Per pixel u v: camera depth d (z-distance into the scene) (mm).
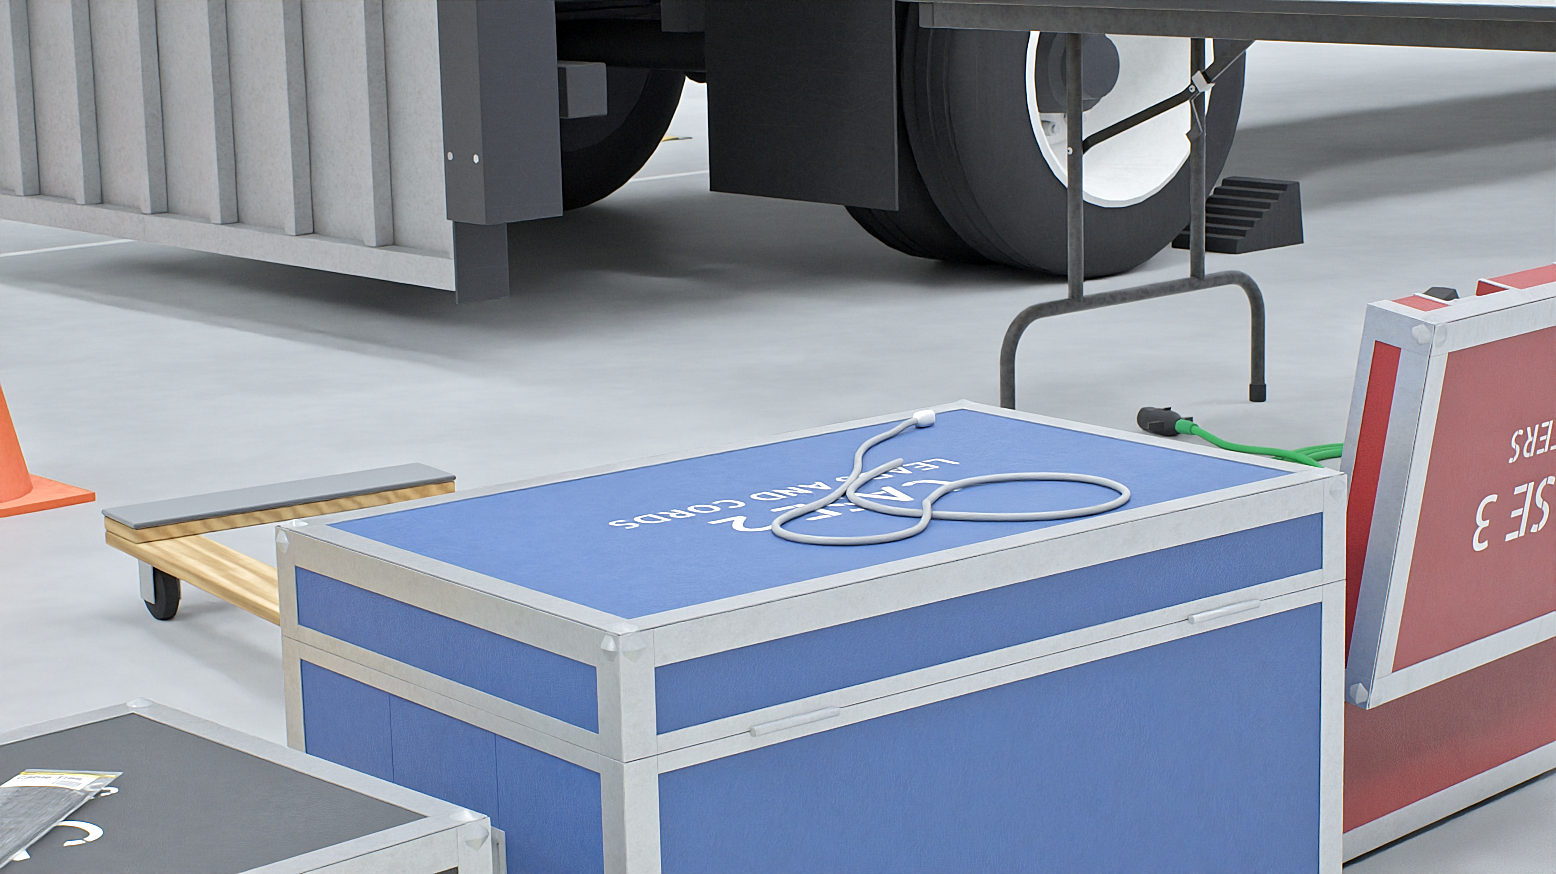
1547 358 2758
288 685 2484
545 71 5508
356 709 2403
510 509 2504
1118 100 6850
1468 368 2658
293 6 5952
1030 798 2372
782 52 6362
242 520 3913
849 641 2230
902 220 6695
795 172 6387
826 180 6318
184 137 6375
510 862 2251
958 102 6316
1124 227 6638
